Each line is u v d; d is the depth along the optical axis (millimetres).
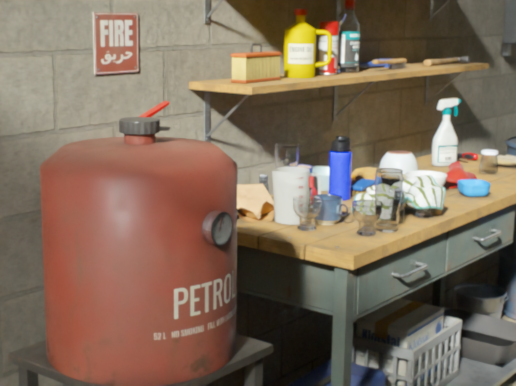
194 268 1732
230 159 1849
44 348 1924
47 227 1769
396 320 3162
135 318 1708
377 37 3494
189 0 2630
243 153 2928
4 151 2187
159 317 1717
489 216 3037
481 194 3022
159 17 2542
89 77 2368
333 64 3022
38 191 2285
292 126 3125
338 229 2575
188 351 1757
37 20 2212
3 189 2199
